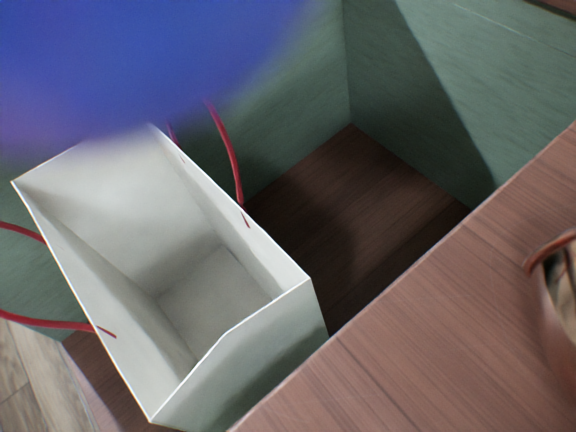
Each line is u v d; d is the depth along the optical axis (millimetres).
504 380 213
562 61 371
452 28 444
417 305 240
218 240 644
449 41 458
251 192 692
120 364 280
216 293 618
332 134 735
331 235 636
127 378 272
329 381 227
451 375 218
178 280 638
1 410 1211
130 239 512
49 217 406
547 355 181
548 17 357
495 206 263
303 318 327
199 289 626
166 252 566
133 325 398
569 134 280
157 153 467
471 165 557
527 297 231
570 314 163
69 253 373
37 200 407
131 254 532
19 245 479
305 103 639
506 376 213
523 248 246
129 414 551
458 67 470
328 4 547
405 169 675
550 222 251
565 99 391
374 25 539
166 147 423
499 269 242
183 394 268
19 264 495
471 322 230
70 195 423
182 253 593
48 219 394
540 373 211
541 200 260
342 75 653
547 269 179
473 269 245
